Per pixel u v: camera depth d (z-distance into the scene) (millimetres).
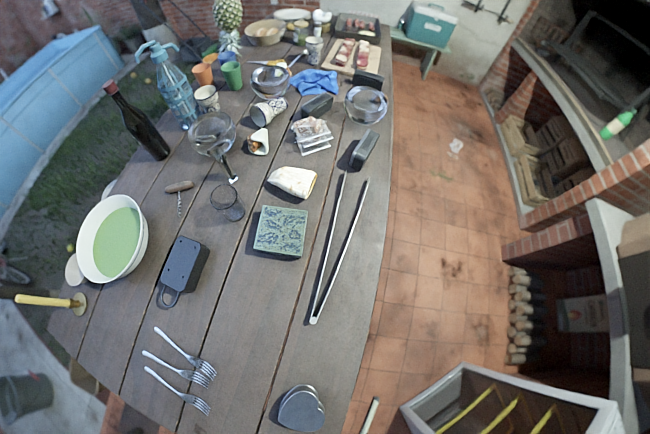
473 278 1118
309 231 524
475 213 1346
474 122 1845
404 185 1459
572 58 838
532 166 1446
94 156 1559
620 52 616
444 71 2225
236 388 339
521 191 1364
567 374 565
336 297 446
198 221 530
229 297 441
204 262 469
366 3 1844
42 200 1336
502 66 1735
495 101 1861
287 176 542
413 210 1364
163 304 382
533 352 775
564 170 1221
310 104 656
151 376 330
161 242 497
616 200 614
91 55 1920
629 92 610
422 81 2147
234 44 834
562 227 737
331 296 448
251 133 680
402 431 698
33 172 1508
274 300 442
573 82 1039
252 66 892
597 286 742
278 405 324
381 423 735
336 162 625
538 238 891
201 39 2015
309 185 534
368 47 902
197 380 340
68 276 385
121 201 473
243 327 409
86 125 1819
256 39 946
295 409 301
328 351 387
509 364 807
